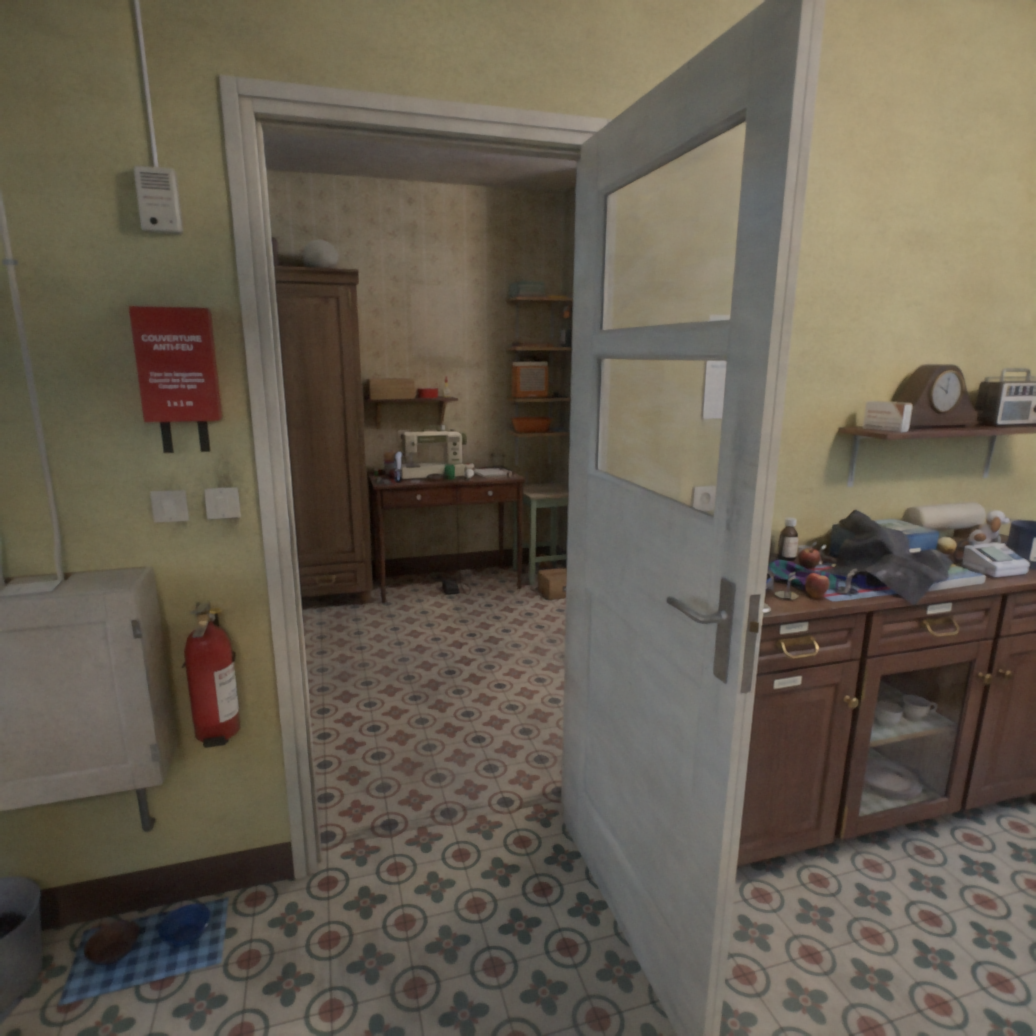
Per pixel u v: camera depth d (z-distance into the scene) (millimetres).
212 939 1737
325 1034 1498
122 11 1357
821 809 1893
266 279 1550
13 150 1360
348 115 1519
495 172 3835
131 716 1521
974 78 1967
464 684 3089
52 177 1389
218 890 1884
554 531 4752
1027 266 2192
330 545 3893
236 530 1665
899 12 1848
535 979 1632
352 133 1570
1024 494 2440
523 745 2609
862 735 1866
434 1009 1557
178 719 1736
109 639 1468
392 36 1507
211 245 1502
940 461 2284
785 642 1700
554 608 4018
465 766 2475
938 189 2022
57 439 1505
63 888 1754
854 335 2060
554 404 4631
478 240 4221
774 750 1783
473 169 3775
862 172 1933
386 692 3013
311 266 3577
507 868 1984
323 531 3861
